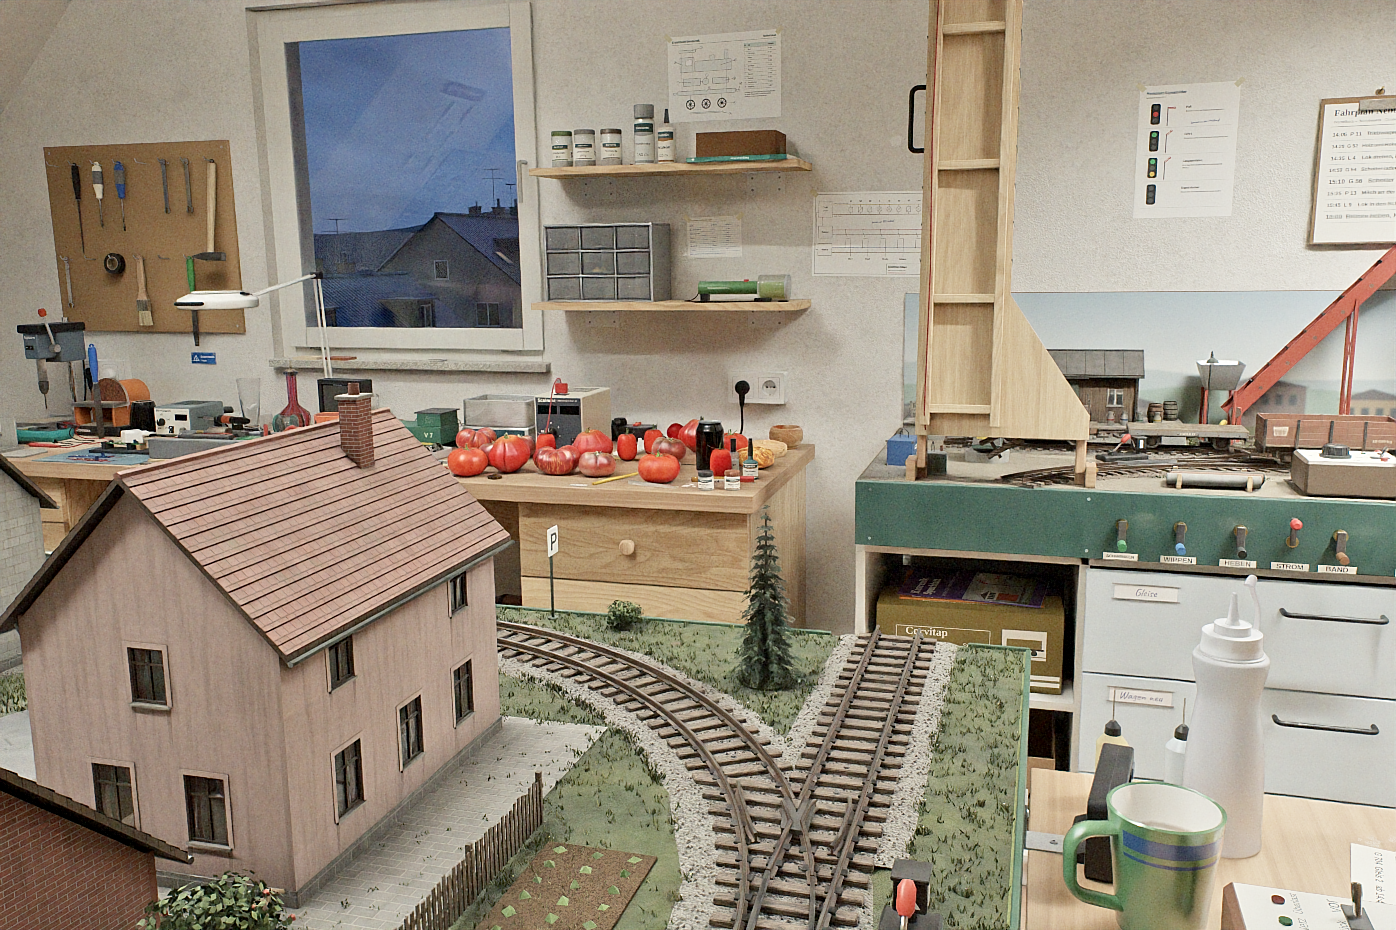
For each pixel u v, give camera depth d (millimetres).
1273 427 2290
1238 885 810
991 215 2191
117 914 642
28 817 588
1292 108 2605
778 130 2939
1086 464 2218
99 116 3517
